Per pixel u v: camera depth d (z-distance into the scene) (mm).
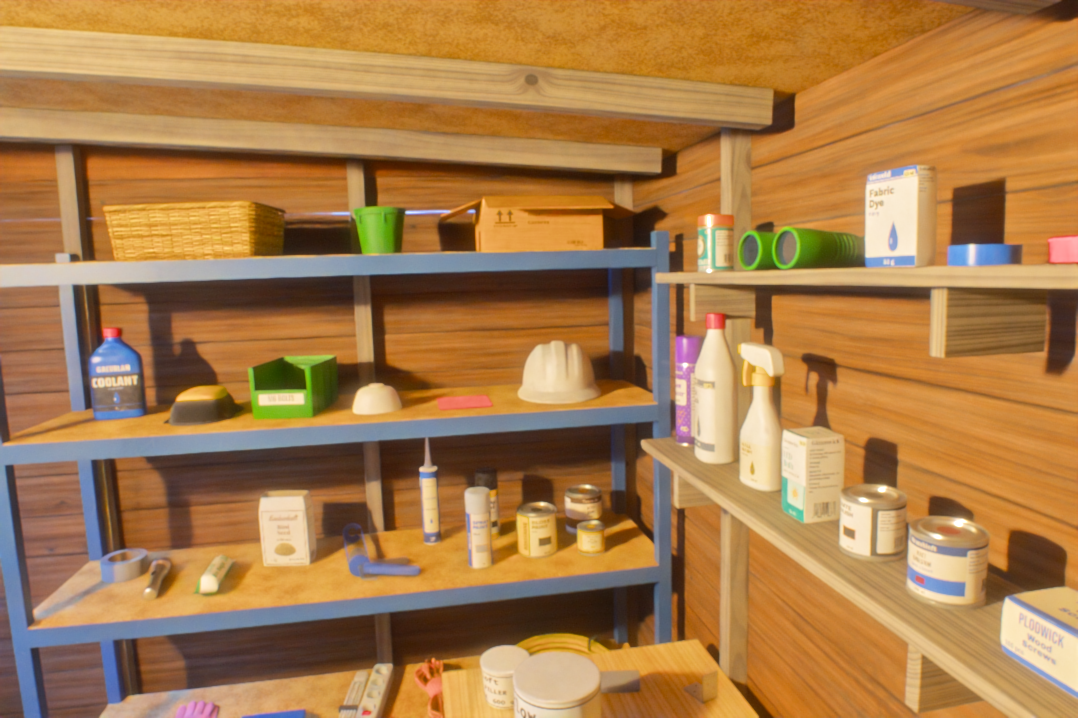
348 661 2084
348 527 1941
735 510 992
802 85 1110
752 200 1329
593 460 2160
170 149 1840
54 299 1826
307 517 1783
